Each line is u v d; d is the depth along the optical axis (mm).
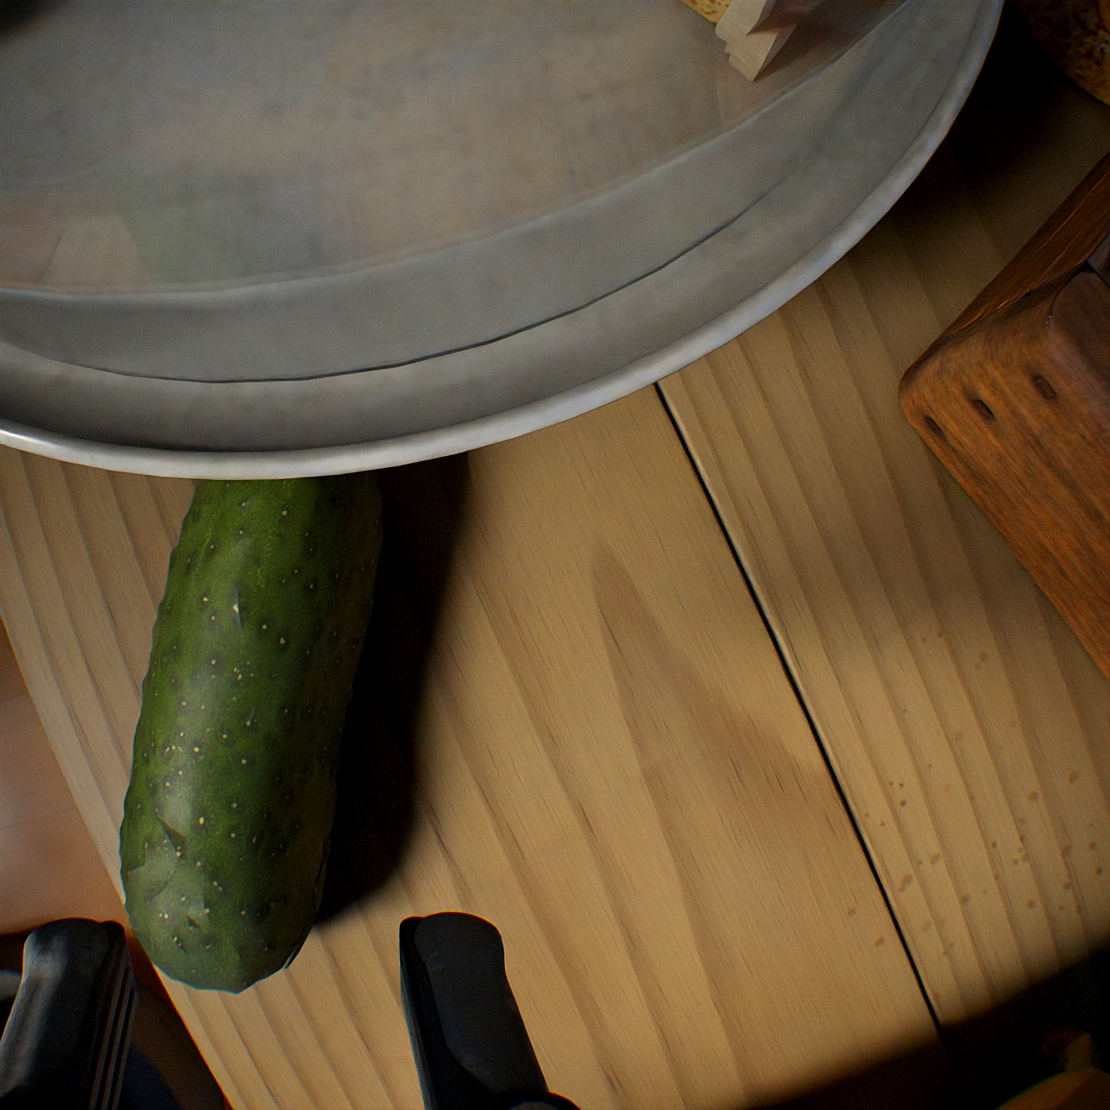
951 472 243
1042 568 230
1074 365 170
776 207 147
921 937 226
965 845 230
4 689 396
